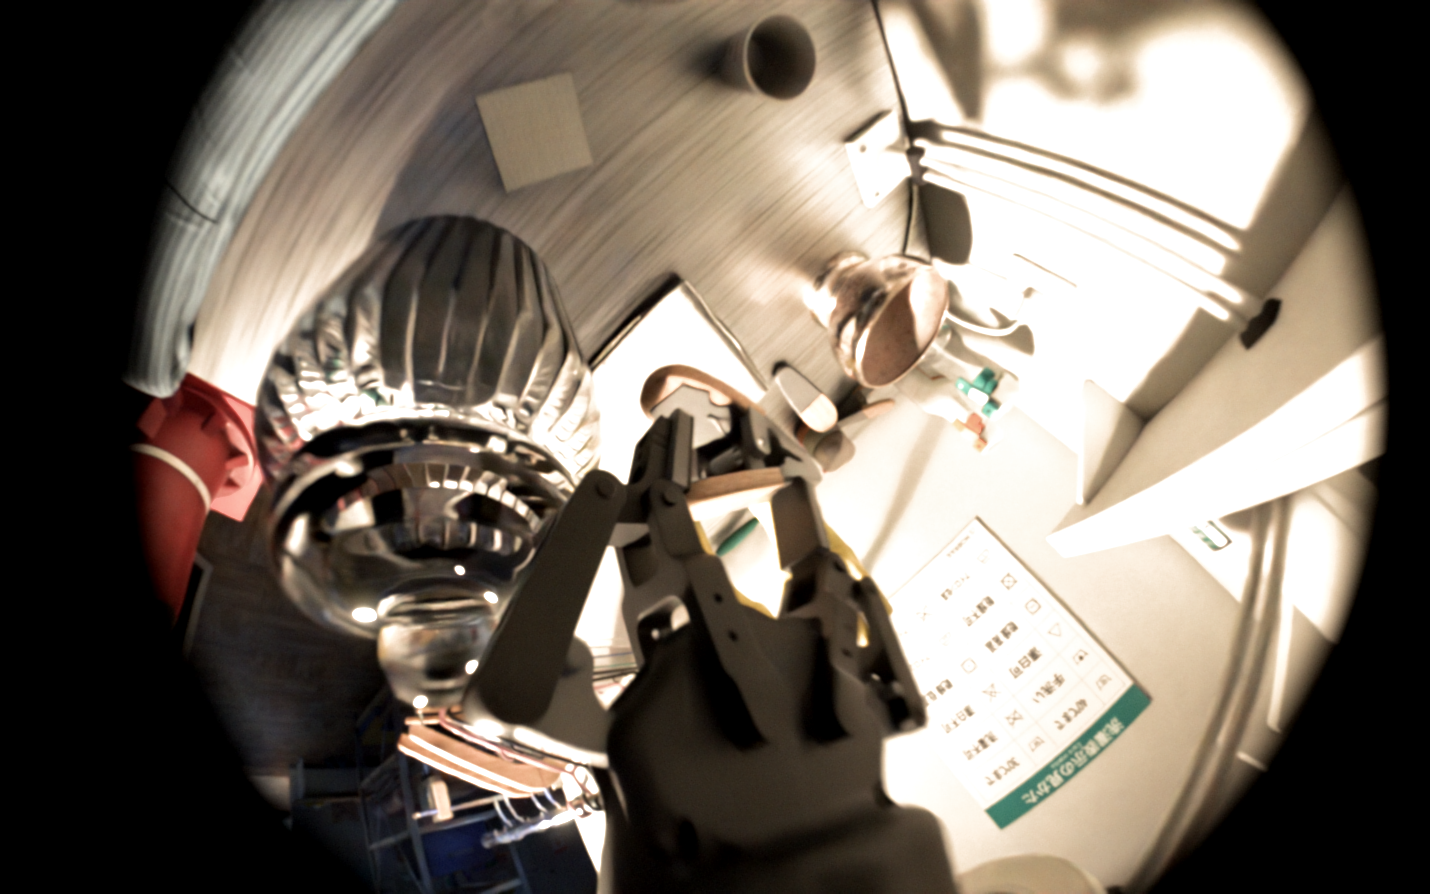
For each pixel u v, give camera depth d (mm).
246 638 816
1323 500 93
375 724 1372
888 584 586
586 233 253
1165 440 211
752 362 412
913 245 462
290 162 114
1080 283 307
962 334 604
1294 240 101
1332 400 51
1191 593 335
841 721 70
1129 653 352
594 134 213
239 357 137
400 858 955
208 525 593
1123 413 348
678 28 194
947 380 598
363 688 1469
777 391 490
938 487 618
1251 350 126
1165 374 269
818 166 320
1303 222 90
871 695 100
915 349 436
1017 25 172
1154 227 196
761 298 382
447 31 129
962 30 208
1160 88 126
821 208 352
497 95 161
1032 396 538
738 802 50
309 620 1029
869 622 120
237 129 74
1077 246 280
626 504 92
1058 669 396
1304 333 73
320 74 97
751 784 54
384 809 1070
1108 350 327
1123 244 233
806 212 346
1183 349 233
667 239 291
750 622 86
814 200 342
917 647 514
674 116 233
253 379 150
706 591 78
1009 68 206
